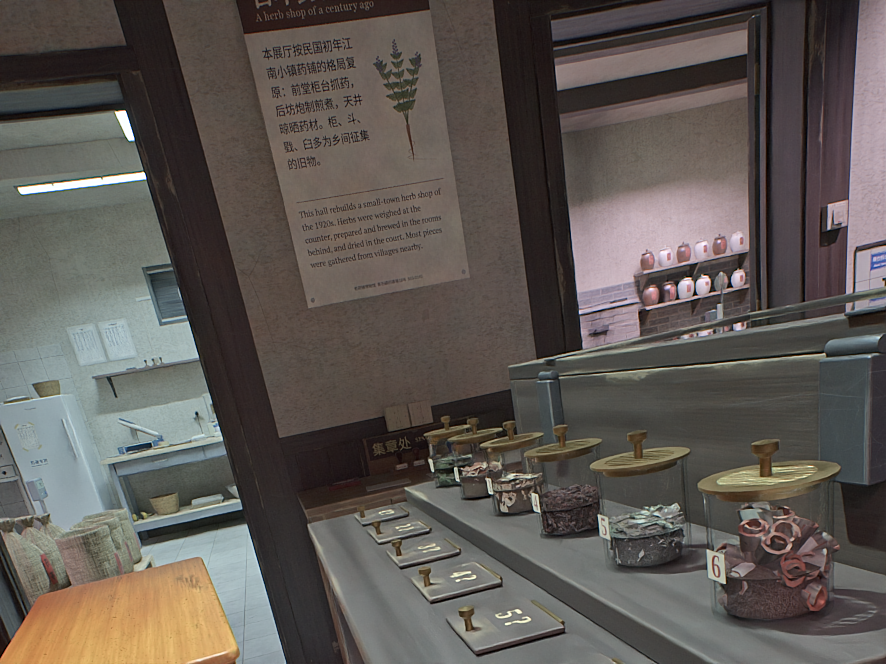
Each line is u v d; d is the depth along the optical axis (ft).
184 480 25.253
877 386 2.089
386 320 9.090
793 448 2.536
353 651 5.197
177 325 23.868
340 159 8.420
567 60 16.830
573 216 25.525
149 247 23.108
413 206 8.713
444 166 8.667
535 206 9.081
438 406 9.525
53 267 22.744
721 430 2.897
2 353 23.099
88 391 23.873
